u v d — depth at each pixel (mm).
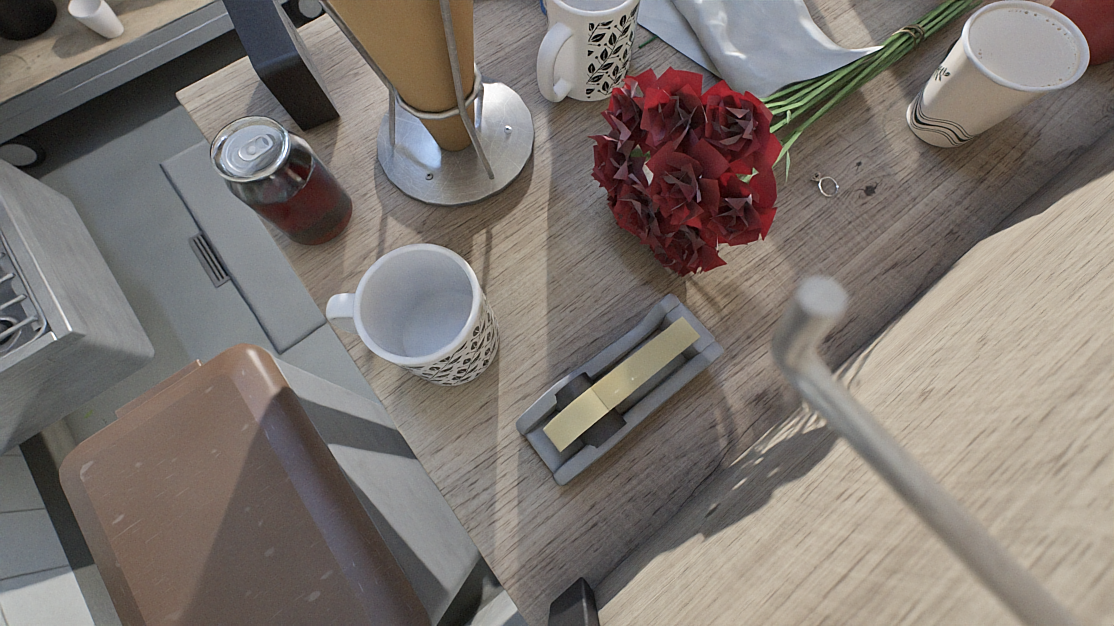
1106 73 463
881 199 424
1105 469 110
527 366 380
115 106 1562
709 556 229
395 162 432
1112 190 280
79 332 802
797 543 179
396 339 357
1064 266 230
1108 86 458
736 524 240
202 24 1417
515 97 453
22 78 1327
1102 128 444
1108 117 448
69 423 1254
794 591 153
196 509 578
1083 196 310
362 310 300
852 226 416
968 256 386
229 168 325
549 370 379
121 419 619
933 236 412
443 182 425
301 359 1301
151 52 1392
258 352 658
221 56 1625
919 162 435
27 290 810
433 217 421
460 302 389
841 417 71
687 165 293
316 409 716
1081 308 183
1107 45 440
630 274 403
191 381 630
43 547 1038
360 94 463
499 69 471
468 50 333
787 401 370
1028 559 104
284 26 391
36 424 938
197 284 1371
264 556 562
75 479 592
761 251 409
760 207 305
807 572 157
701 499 327
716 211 303
